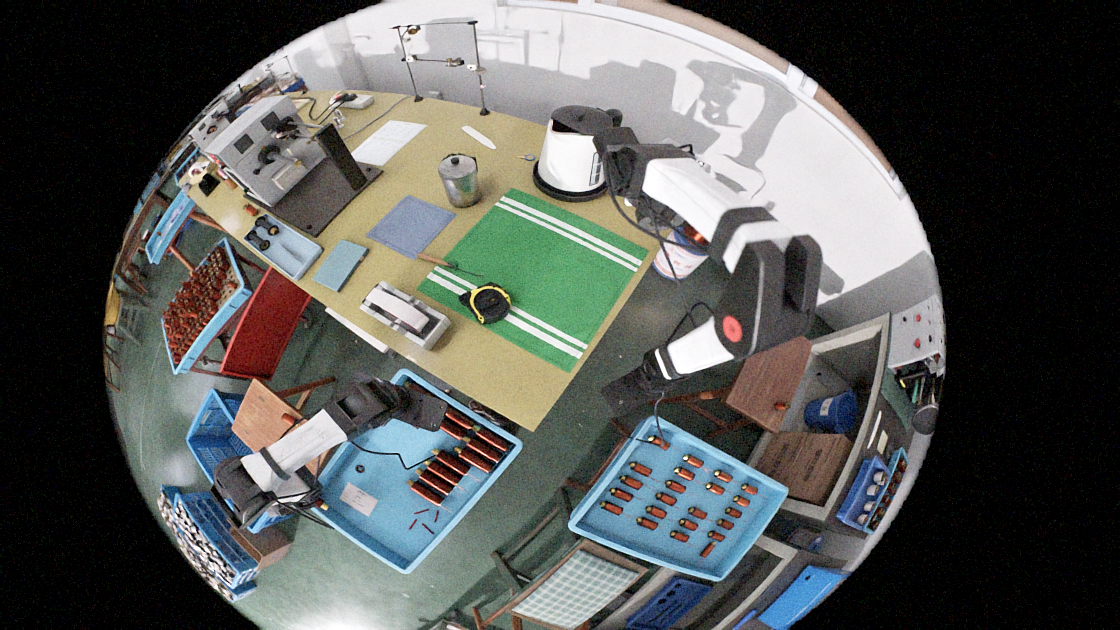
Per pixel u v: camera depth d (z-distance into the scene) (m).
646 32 0.590
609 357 1.439
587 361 1.435
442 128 0.807
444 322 0.635
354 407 0.496
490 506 1.301
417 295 0.690
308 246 0.719
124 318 1.280
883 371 0.695
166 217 1.064
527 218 0.729
